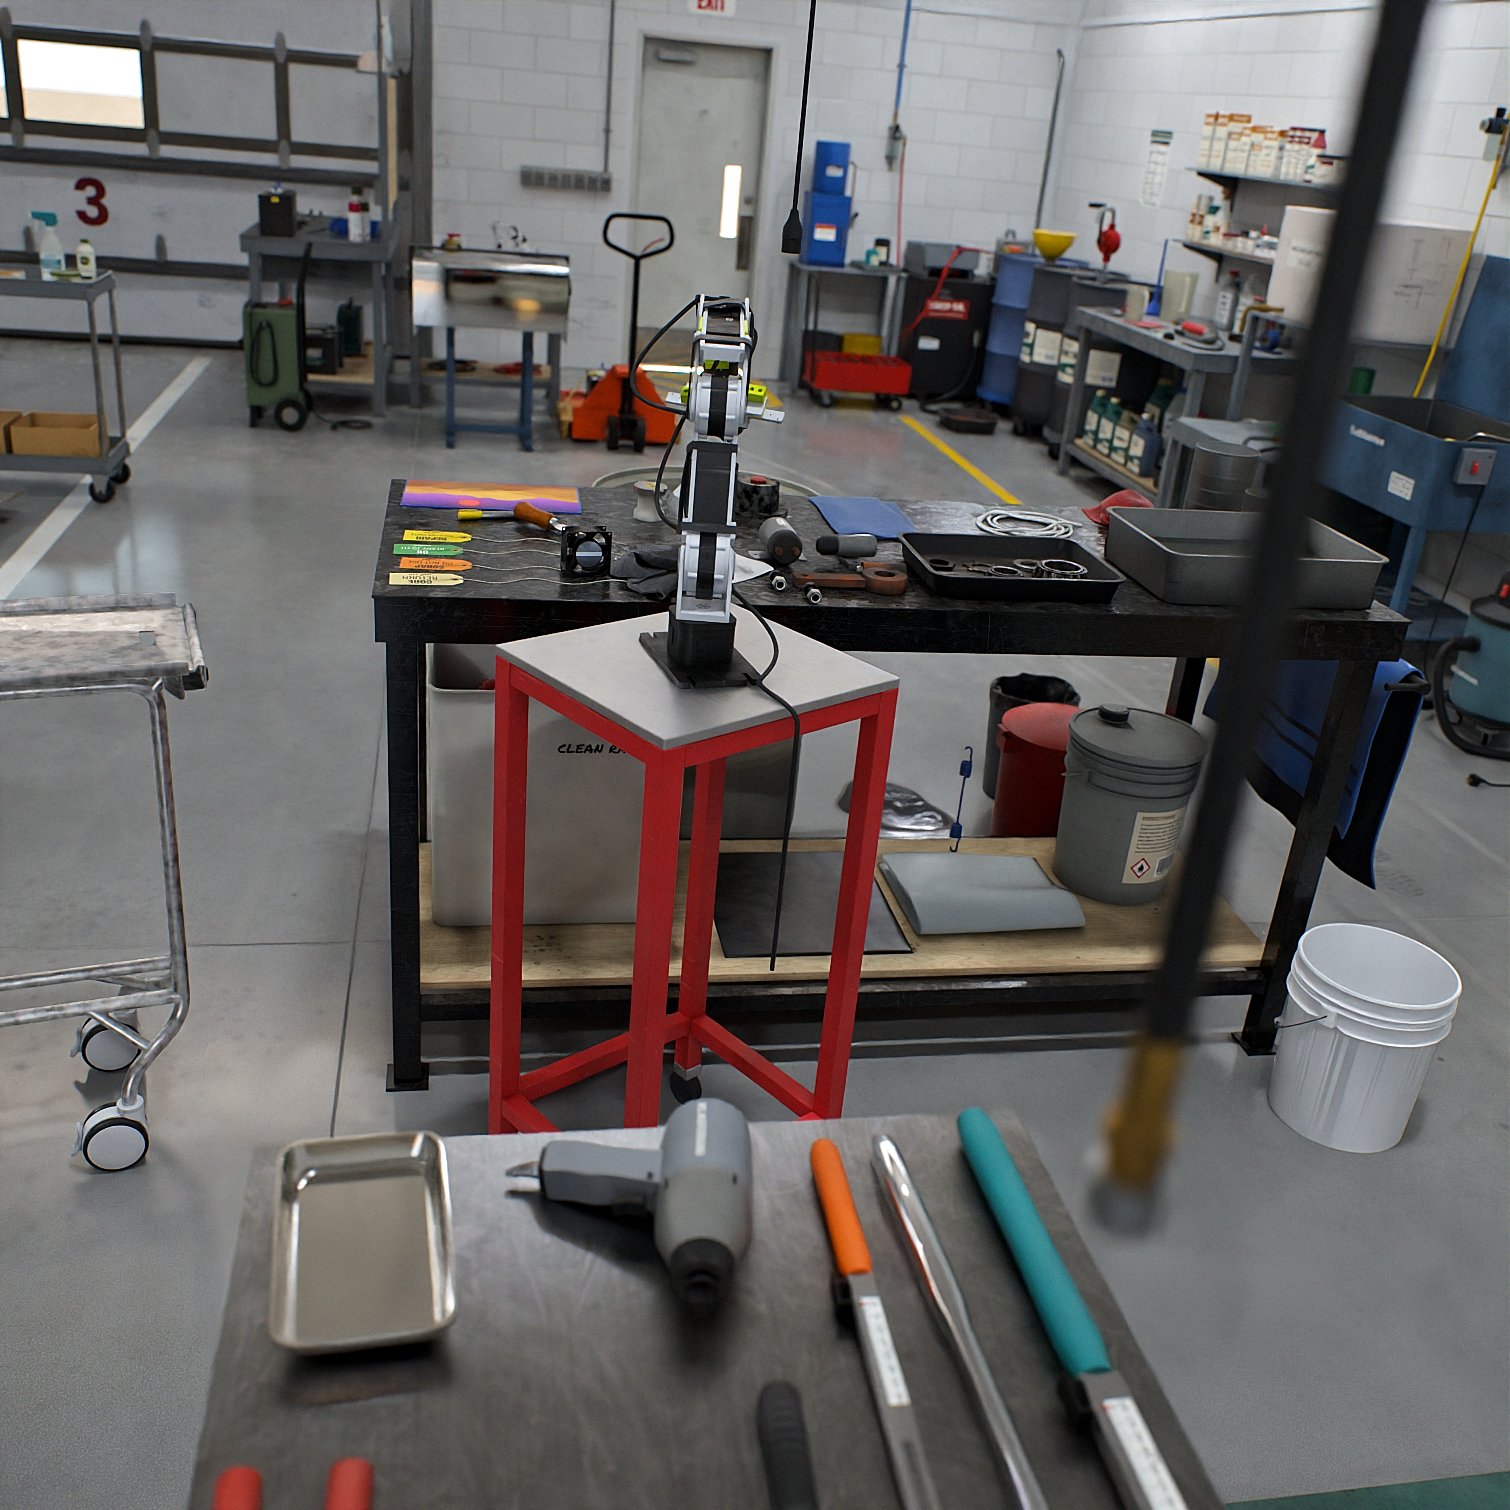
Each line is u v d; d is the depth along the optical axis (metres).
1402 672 2.873
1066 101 9.902
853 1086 2.947
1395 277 5.854
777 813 3.771
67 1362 2.161
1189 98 8.237
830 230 9.611
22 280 5.734
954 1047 3.101
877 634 2.568
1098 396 8.058
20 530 5.739
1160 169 8.579
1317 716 3.133
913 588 2.665
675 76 9.513
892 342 9.888
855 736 4.588
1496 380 5.639
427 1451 1.094
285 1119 2.702
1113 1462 1.114
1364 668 2.826
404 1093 2.802
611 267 9.816
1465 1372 2.385
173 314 9.394
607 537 2.541
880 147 9.812
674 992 2.873
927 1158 1.455
